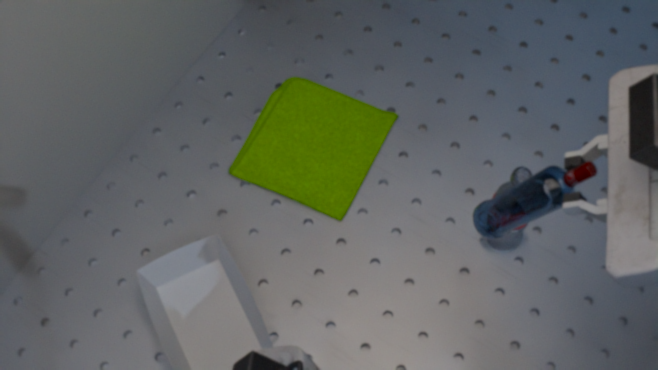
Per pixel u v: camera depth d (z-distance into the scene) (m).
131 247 1.130
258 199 1.153
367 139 1.181
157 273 1.086
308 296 1.093
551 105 1.201
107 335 1.078
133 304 1.095
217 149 1.188
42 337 1.079
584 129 1.183
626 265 0.694
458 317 1.073
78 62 1.002
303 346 1.065
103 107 1.101
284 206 1.148
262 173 1.164
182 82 1.238
